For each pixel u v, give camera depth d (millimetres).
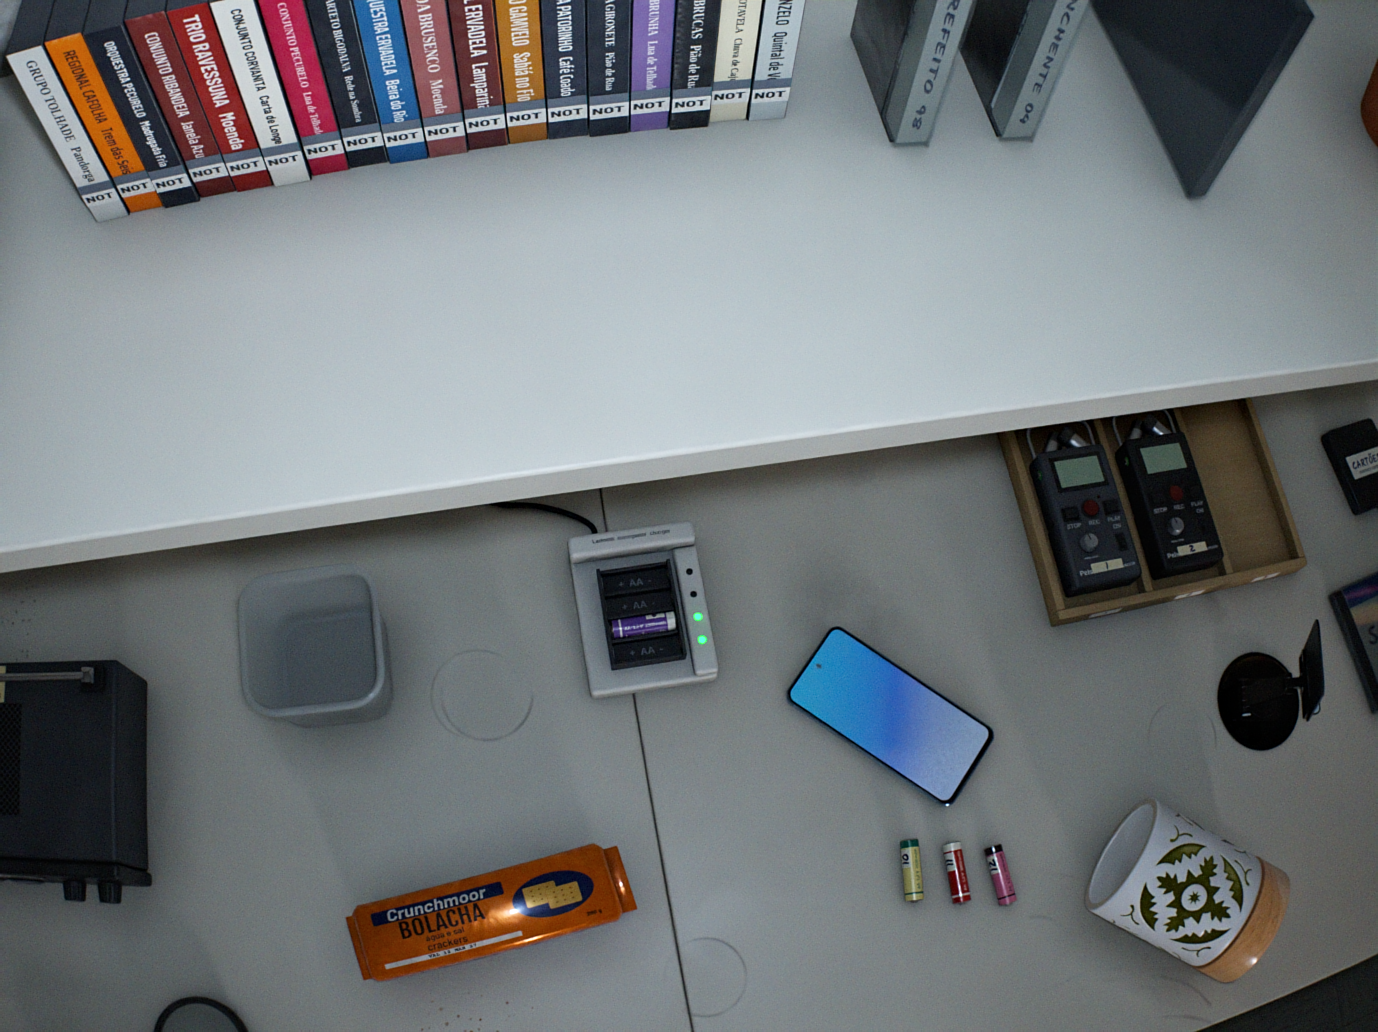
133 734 822
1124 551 923
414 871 834
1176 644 934
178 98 390
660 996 806
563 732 885
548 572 936
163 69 374
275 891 819
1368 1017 1601
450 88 422
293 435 405
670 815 863
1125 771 888
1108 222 462
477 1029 788
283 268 434
